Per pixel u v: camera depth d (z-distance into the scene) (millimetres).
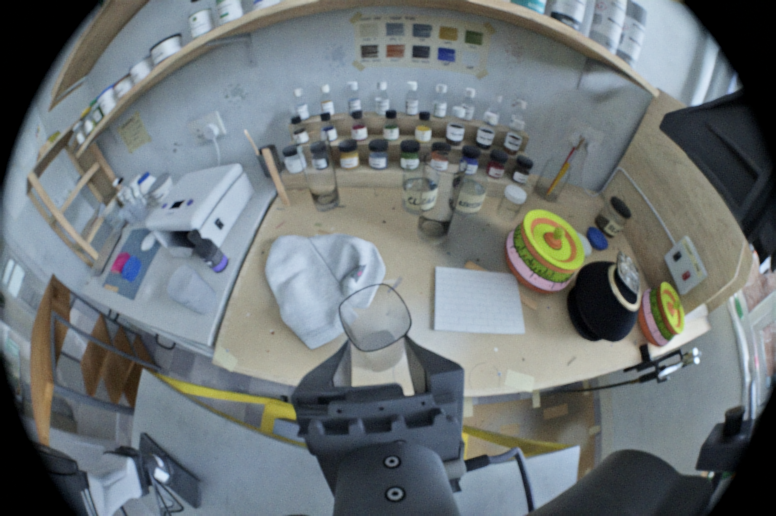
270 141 543
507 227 441
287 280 360
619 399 759
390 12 263
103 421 559
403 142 423
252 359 296
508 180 464
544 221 343
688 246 207
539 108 409
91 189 432
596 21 115
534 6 146
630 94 254
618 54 153
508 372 289
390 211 458
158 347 1060
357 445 89
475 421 947
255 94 410
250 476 214
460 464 88
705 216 153
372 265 383
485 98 423
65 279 391
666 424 359
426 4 218
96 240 679
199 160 557
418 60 362
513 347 310
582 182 524
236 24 162
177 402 257
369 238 420
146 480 107
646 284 363
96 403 245
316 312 335
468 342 317
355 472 74
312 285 361
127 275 341
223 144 525
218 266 363
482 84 392
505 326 324
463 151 420
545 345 308
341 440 88
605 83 272
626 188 426
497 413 960
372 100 457
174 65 202
